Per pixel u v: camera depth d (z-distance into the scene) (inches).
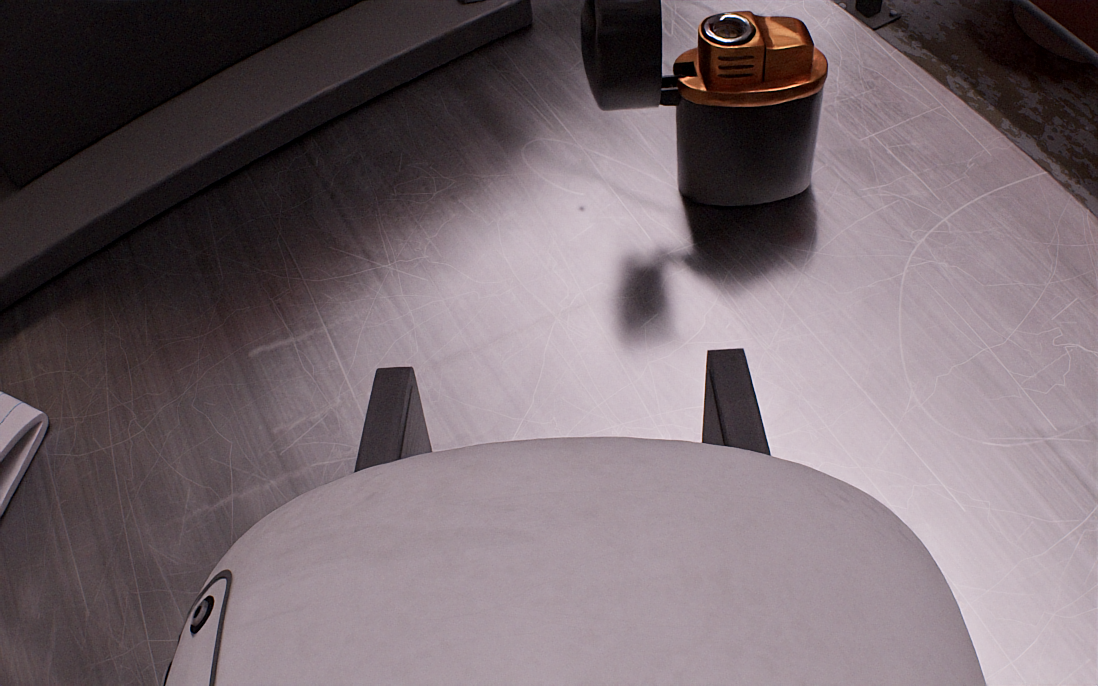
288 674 2.17
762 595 2.22
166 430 9.35
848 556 2.44
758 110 8.77
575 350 9.28
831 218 9.83
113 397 9.70
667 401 8.82
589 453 2.67
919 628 2.33
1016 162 9.99
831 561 2.39
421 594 2.25
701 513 2.44
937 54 61.93
